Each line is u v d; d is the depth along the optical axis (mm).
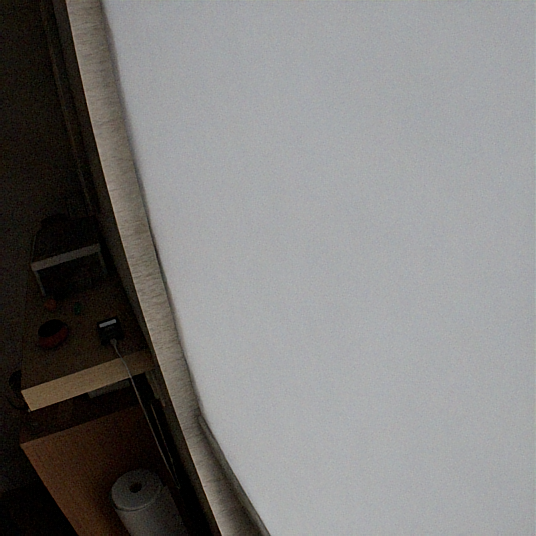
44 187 1833
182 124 292
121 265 888
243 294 280
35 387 799
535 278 85
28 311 1088
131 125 490
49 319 1036
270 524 482
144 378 2331
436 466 138
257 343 285
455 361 116
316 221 165
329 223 157
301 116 152
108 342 907
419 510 157
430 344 125
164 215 455
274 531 474
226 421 507
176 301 563
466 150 93
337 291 167
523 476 102
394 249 128
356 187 135
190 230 363
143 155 470
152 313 707
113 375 863
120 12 381
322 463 243
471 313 106
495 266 95
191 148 289
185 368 765
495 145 85
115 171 616
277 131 171
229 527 946
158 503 1279
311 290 187
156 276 691
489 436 111
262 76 168
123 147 610
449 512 138
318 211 162
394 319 138
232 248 272
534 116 75
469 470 122
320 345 196
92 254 1171
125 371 872
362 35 110
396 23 98
